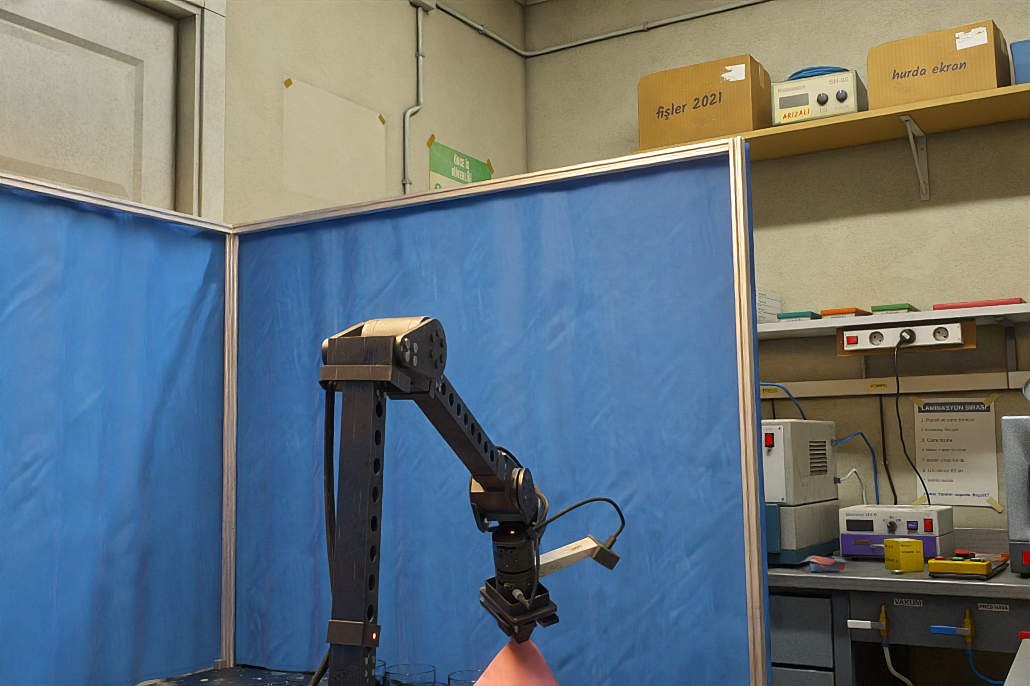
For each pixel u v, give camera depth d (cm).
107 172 235.7
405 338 103.9
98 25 236.1
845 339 294.7
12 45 218.1
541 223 191.9
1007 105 285.0
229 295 227.7
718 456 172.1
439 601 197.3
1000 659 289.8
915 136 312.6
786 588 260.7
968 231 302.9
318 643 211.6
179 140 252.4
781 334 315.0
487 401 194.8
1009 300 275.5
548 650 184.0
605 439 181.8
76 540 195.6
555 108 378.0
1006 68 290.8
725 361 173.1
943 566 241.7
